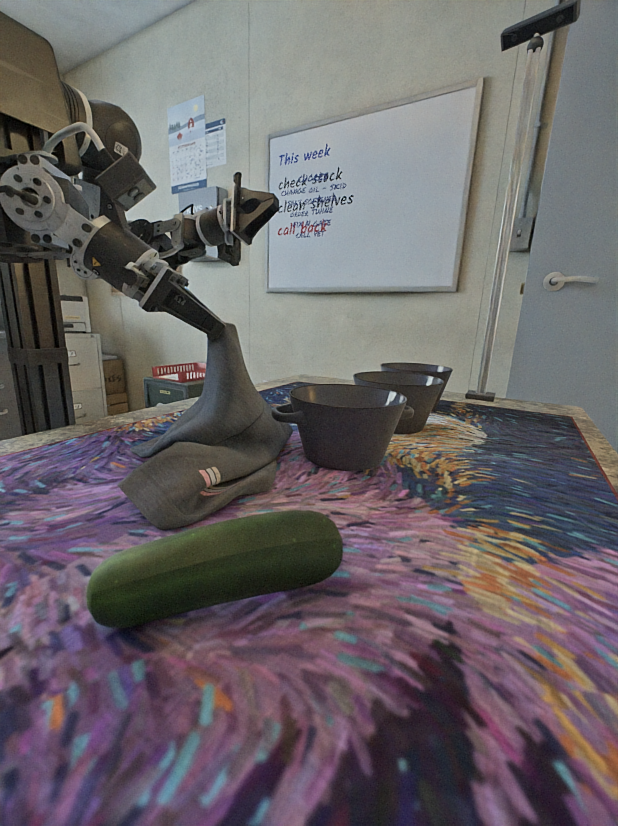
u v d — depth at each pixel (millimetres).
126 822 125
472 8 1350
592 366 1245
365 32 1546
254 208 638
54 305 607
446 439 547
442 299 1592
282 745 149
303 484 383
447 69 1424
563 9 653
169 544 203
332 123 1675
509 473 430
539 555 279
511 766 145
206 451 355
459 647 197
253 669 181
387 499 357
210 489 344
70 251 2748
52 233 346
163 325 2541
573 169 1176
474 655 193
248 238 631
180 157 2177
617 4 1059
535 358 1327
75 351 2341
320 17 1626
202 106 2029
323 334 1920
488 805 133
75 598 221
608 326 1204
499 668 186
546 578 254
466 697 171
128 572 191
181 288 381
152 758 143
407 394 527
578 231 1198
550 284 1263
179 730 153
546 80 1270
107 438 499
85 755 143
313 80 1695
